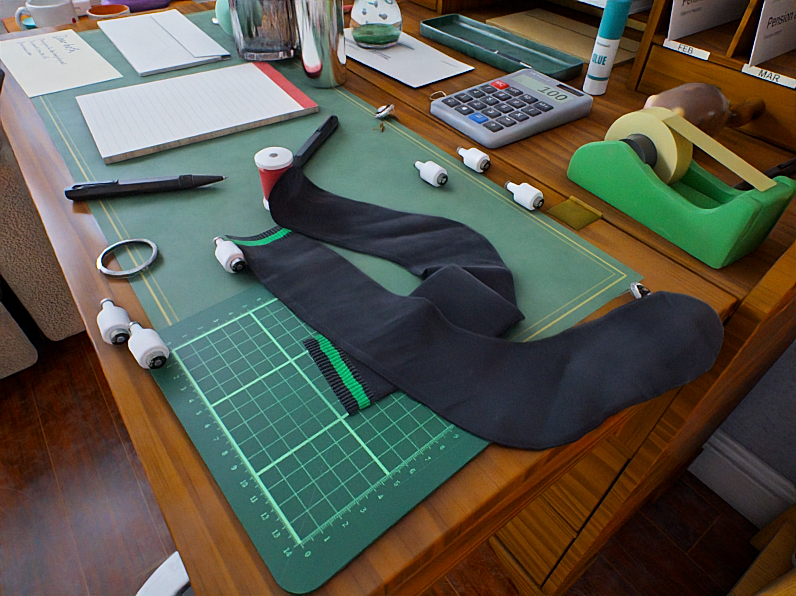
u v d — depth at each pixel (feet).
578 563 2.274
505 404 0.900
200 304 1.078
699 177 1.288
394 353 0.951
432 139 1.623
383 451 0.833
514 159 1.542
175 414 0.887
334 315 1.032
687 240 1.215
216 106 1.713
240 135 1.616
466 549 0.892
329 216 1.297
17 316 4.085
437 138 1.628
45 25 3.296
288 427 0.861
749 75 1.611
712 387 1.281
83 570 2.913
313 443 0.841
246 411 0.882
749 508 3.156
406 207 1.348
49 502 3.187
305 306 1.056
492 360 0.967
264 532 0.737
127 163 1.482
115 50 2.126
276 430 0.857
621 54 2.172
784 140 1.601
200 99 1.750
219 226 1.274
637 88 1.931
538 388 0.932
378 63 2.045
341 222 1.280
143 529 3.082
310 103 1.743
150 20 2.370
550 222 1.312
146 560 2.958
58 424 3.580
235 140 1.592
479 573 2.945
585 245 1.246
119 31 2.253
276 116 1.673
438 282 1.060
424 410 0.891
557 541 2.248
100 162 1.483
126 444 3.481
